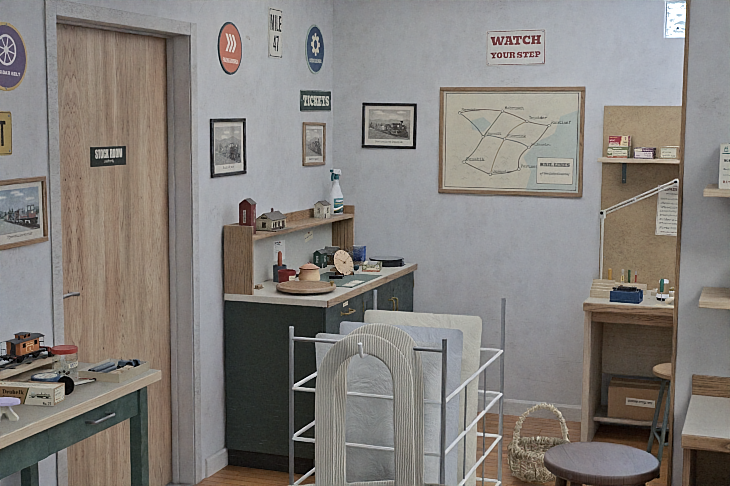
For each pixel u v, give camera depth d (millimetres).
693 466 3039
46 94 3880
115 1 4265
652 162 5660
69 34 4172
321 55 6261
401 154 6359
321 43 6253
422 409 1413
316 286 5229
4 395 3181
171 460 5065
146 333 4804
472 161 6213
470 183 6231
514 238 6182
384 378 1461
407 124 6322
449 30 6183
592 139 5974
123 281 4609
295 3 5897
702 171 3141
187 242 4930
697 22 3102
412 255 6402
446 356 1397
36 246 3866
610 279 5833
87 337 4377
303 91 6039
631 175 5895
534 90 6040
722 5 3075
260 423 5237
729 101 3096
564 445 3226
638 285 5773
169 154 4900
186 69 4839
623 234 5943
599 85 5931
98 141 4388
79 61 4241
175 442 5050
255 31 5449
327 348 1502
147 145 4740
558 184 6059
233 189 5300
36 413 3091
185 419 5032
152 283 4832
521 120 6092
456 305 6342
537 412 6231
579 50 5948
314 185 6267
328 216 6151
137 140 4662
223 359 5282
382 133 6380
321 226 6325
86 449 4407
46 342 3946
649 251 5905
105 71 4412
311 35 6110
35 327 3882
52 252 3943
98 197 4406
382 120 6372
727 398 3152
